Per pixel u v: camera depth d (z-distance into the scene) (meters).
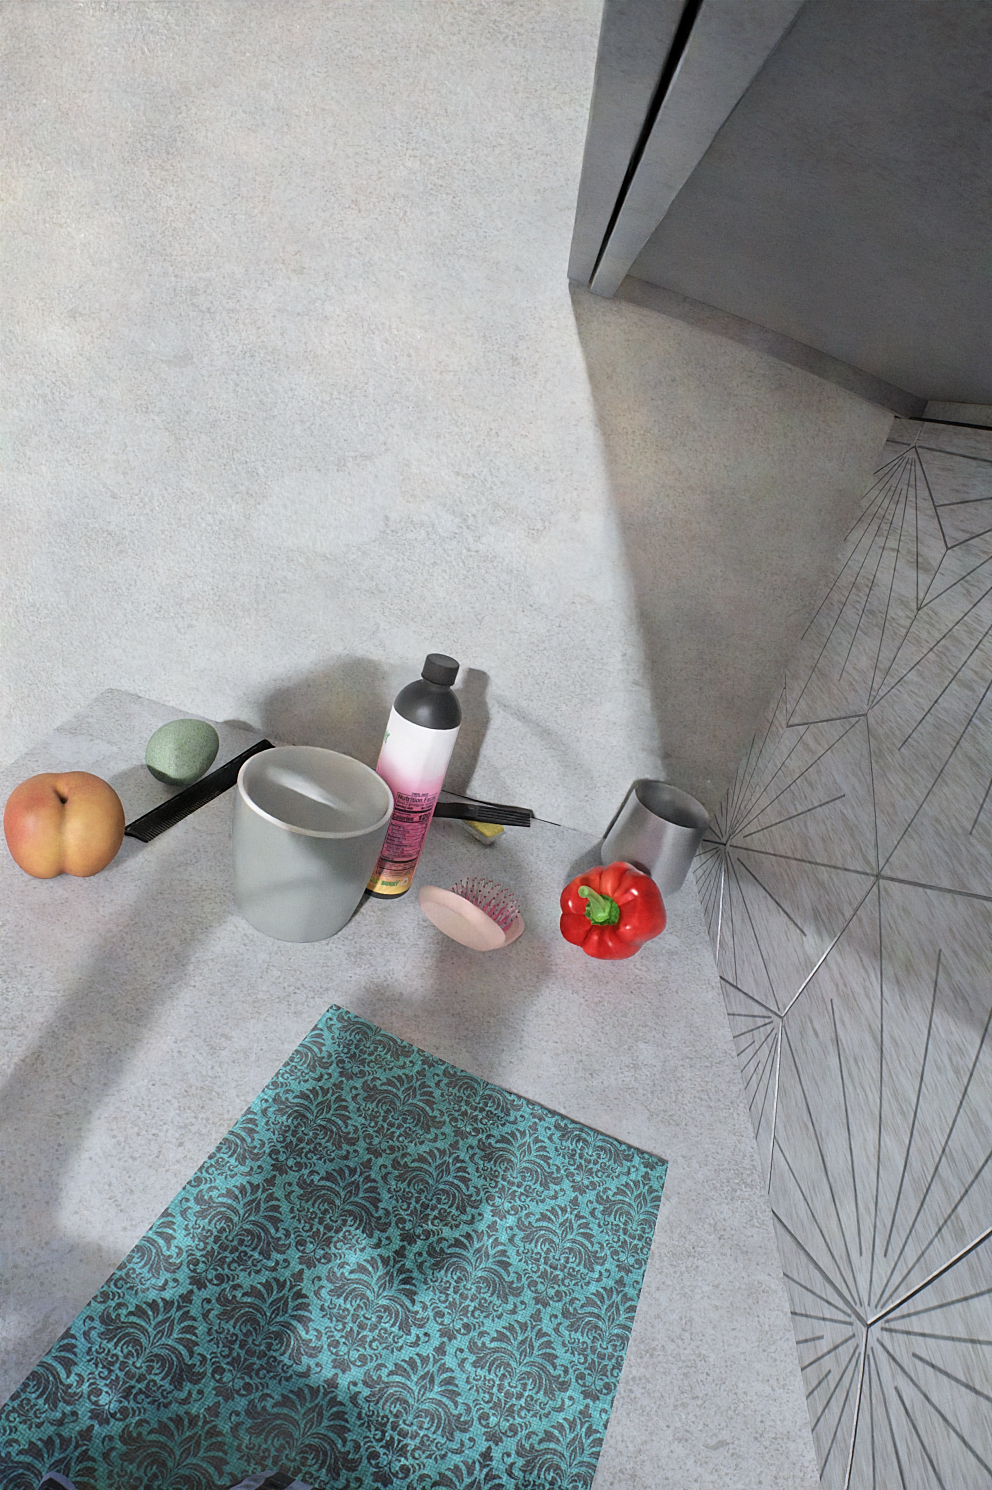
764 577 0.682
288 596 0.723
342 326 0.606
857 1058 0.425
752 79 0.140
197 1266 0.322
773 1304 0.386
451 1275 0.360
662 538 0.674
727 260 0.395
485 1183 0.419
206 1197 0.357
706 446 0.633
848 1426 0.292
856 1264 0.348
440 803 0.747
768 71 0.164
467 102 0.512
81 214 0.561
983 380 0.407
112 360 0.625
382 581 0.711
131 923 0.511
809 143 0.201
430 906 0.556
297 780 0.587
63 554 0.715
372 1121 0.435
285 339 0.613
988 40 0.109
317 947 0.554
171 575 0.720
